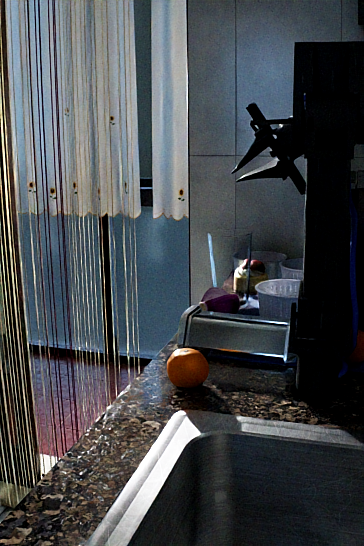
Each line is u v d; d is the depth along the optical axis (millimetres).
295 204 1374
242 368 853
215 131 1392
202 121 1396
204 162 1419
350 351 745
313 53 624
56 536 489
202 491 670
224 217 1437
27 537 487
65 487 563
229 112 1370
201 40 1349
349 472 632
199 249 1478
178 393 774
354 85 613
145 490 555
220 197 1428
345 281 892
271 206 1393
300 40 1279
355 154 1302
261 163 1376
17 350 1905
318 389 732
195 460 656
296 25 1273
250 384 798
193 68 1371
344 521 643
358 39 1239
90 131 2847
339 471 635
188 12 1341
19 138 2983
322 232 683
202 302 1038
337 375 734
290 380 807
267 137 883
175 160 2667
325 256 696
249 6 1295
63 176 2933
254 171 932
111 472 590
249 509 679
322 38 1263
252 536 684
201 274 1492
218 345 896
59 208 2949
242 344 882
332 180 653
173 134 2637
